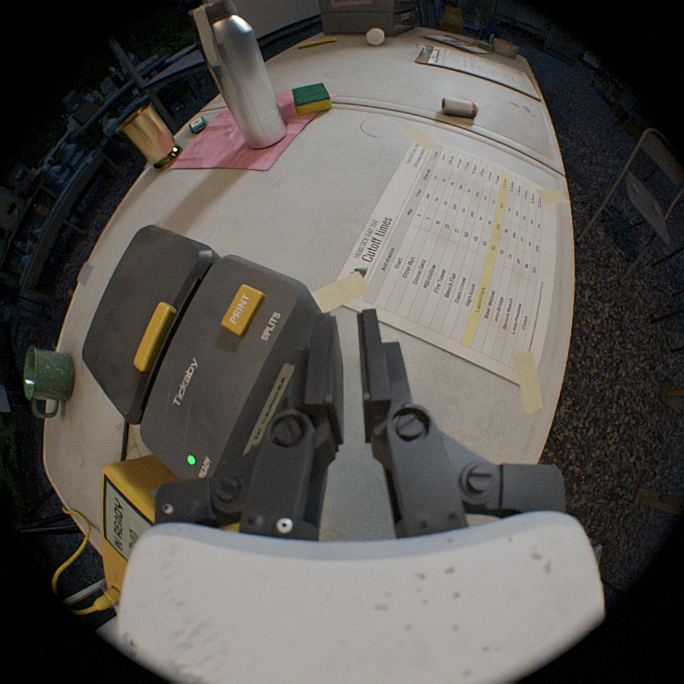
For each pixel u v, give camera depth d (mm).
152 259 138
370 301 222
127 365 125
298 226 247
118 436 224
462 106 249
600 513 646
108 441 224
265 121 237
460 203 234
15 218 686
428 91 291
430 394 202
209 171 289
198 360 117
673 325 739
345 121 282
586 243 943
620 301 855
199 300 124
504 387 195
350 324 221
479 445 188
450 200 235
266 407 125
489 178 238
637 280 855
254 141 265
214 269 127
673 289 780
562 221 220
